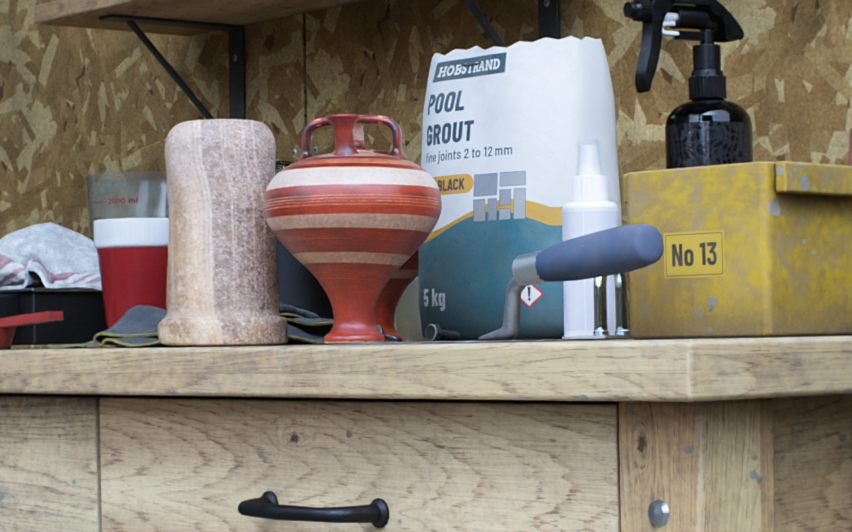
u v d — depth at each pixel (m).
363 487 1.617
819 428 1.468
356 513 1.589
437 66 1.916
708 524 1.374
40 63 3.057
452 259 1.873
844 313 1.502
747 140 1.883
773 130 2.087
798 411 1.455
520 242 1.824
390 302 2.090
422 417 1.569
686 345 1.327
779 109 2.082
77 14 2.581
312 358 1.592
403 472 1.584
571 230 1.682
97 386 1.801
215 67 2.750
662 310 1.505
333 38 2.577
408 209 1.729
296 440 1.676
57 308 2.249
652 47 1.870
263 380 1.635
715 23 1.904
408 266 2.071
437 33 2.442
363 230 1.721
